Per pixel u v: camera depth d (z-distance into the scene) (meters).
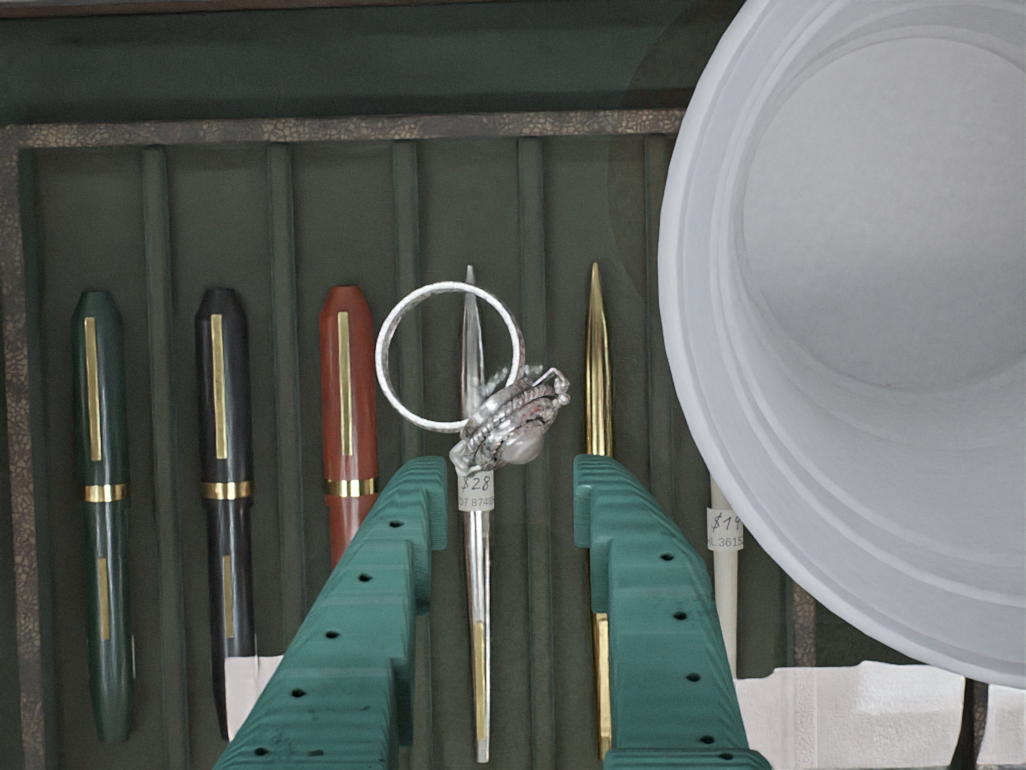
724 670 0.289
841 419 0.305
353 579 0.300
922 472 0.290
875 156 0.332
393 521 0.309
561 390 0.329
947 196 0.332
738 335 0.254
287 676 0.288
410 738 0.301
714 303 0.240
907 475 0.286
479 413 0.324
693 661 0.289
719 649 0.292
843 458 0.276
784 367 0.305
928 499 0.275
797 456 0.254
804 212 0.333
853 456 0.283
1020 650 0.233
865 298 0.334
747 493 0.228
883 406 0.325
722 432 0.230
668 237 0.225
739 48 0.224
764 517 0.229
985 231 0.333
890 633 0.228
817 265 0.333
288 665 0.290
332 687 0.287
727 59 0.223
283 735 0.281
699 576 0.300
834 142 0.332
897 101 0.331
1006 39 0.322
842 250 0.333
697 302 0.233
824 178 0.332
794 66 0.295
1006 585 0.247
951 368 0.335
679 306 0.226
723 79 0.224
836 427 0.296
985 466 0.295
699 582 0.300
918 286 0.334
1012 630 0.237
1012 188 0.332
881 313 0.334
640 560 0.302
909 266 0.333
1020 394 0.321
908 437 0.307
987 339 0.334
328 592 0.299
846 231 0.333
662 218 0.226
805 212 0.333
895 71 0.331
